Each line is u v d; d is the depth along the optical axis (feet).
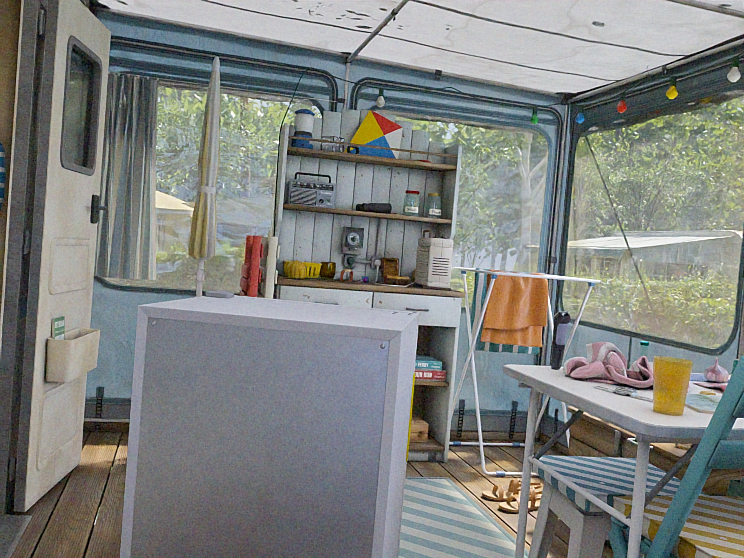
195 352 4.538
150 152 12.026
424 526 9.218
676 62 10.730
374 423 4.419
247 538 4.528
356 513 4.445
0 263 8.522
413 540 8.740
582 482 6.208
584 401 5.225
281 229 12.557
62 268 9.126
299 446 4.476
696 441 4.826
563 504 6.462
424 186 13.105
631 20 9.363
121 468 10.516
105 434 12.174
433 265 11.985
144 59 12.125
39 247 8.431
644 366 6.077
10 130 8.472
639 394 5.614
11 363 8.372
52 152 8.487
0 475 8.408
